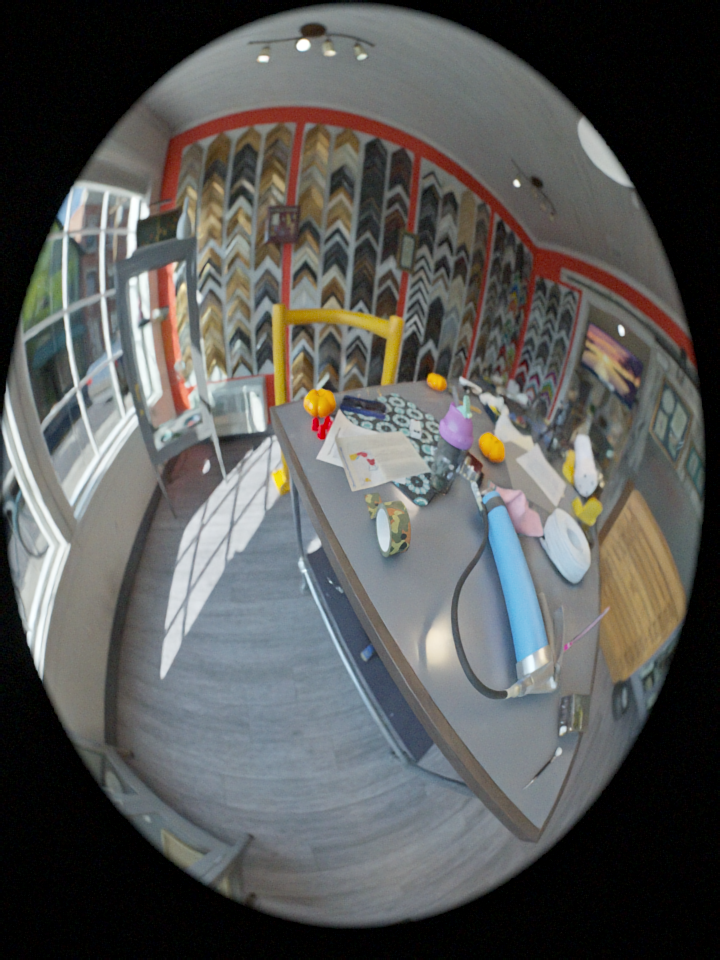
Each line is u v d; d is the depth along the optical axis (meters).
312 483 0.411
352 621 0.773
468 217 1.273
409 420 0.638
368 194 1.109
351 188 1.052
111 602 0.477
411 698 0.189
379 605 0.264
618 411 2.775
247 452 1.830
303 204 1.056
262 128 0.545
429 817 0.272
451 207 1.215
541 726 0.100
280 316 1.014
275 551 1.221
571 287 1.127
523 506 0.346
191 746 0.344
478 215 1.256
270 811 0.269
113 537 0.620
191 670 0.611
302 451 0.476
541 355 1.899
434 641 0.230
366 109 0.596
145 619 0.647
